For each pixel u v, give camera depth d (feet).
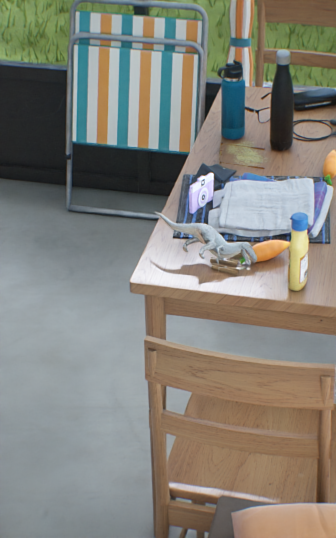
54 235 16.273
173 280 10.411
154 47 16.073
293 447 8.997
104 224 16.493
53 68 16.725
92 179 17.269
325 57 14.846
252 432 9.023
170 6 15.892
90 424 13.028
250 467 9.919
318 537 8.101
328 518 8.245
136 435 12.869
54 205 16.940
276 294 10.213
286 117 12.192
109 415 13.148
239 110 12.442
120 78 16.172
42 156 17.388
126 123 16.280
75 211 16.794
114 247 16.000
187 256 10.727
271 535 8.181
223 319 10.513
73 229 16.395
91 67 16.228
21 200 17.069
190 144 16.146
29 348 14.176
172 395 13.418
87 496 12.112
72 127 16.459
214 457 10.026
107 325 14.537
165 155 16.943
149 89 16.116
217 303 10.286
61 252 15.915
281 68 12.035
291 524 8.233
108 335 14.368
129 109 16.231
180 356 8.845
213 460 9.995
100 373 13.764
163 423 9.248
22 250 15.969
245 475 9.841
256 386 8.753
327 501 9.224
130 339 14.296
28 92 17.027
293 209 11.094
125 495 12.116
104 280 15.349
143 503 12.019
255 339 14.262
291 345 14.155
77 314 14.736
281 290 10.262
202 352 8.782
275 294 10.213
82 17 16.203
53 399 13.389
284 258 10.678
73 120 16.433
